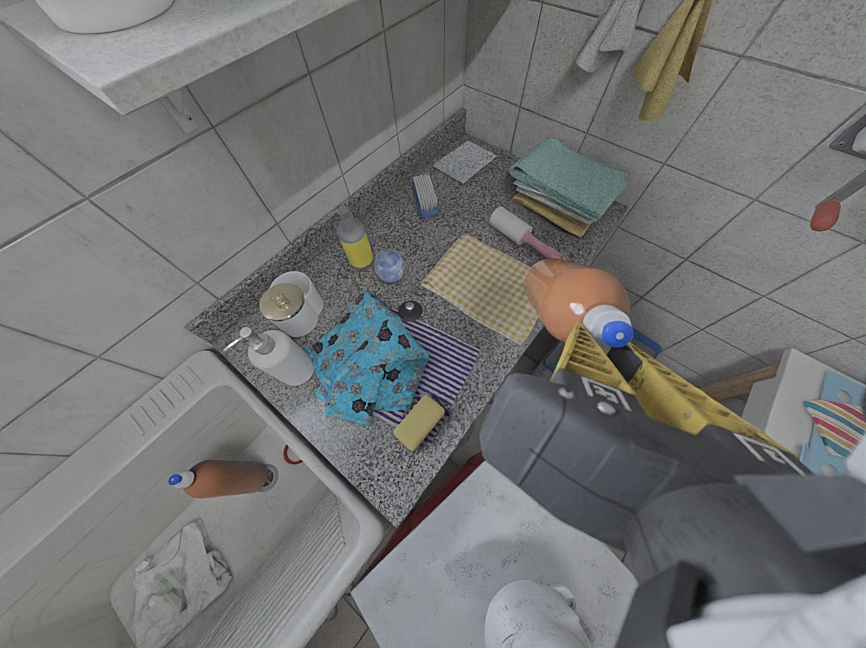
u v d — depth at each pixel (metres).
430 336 0.658
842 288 0.658
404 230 0.795
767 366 0.855
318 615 0.459
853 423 0.695
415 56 0.682
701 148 0.638
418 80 0.728
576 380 0.132
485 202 0.833
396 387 0.593
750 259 0.728
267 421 0.588
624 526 0.099
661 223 0.798
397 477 0.539
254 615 0.559
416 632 0.466
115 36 0.252
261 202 0.591
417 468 0.545
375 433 0.573
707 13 0.499
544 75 0.723
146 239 0.477
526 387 0.106
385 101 0.687
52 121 0.344
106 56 0.237
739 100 0.556
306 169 0.627
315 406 0.598
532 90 0.763
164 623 0.669
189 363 0.644
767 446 0.127
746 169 0.617
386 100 0.687
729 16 0.497
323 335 0.666
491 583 0.489
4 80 0.307
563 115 0.759
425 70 0.727
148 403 0.608
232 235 0.583
